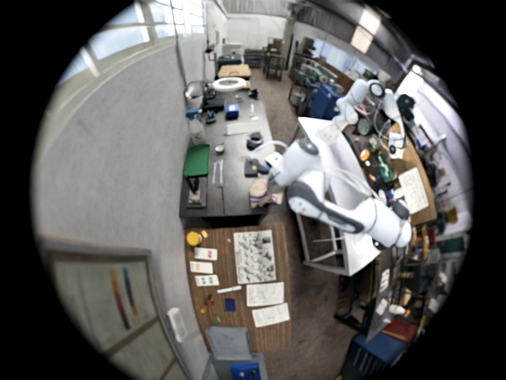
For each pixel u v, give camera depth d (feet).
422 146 6.834
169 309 1.054
